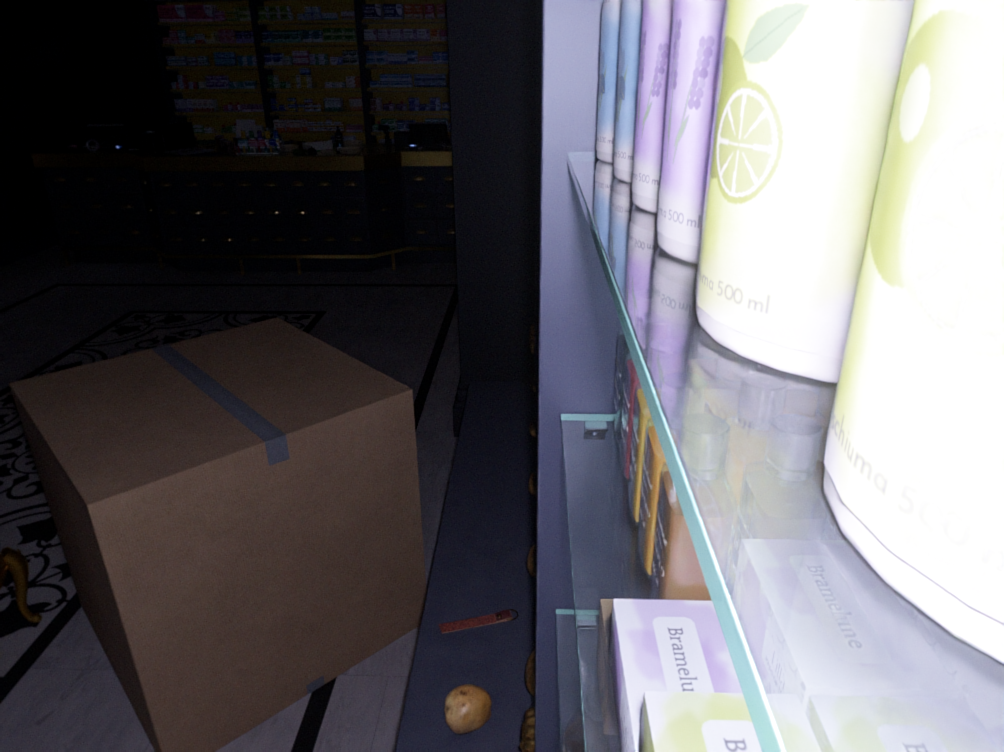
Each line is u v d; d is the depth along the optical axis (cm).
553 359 67.7
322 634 218.6
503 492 187.6
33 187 748.0
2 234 704.8
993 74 7.5
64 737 208.6
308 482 198.1
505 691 128.3
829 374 16.1
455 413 368.3
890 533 9.6
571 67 57.2
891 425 9.5
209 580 185.8
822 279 15.5
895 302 9.2
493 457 204.3
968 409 8.2
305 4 784.9
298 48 803.4
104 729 211.0
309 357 237.8
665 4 31.1
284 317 553.2
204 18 770.7
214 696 197.8
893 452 9.5
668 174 26.4
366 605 227.8
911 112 9.0
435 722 122.4
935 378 8.6
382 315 555.6
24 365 468.7
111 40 884.3
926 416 8.8
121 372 227.5
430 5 757.9
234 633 196.1
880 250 9.8
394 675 228.7
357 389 214.1
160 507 170.6
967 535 8.5
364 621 229.4
